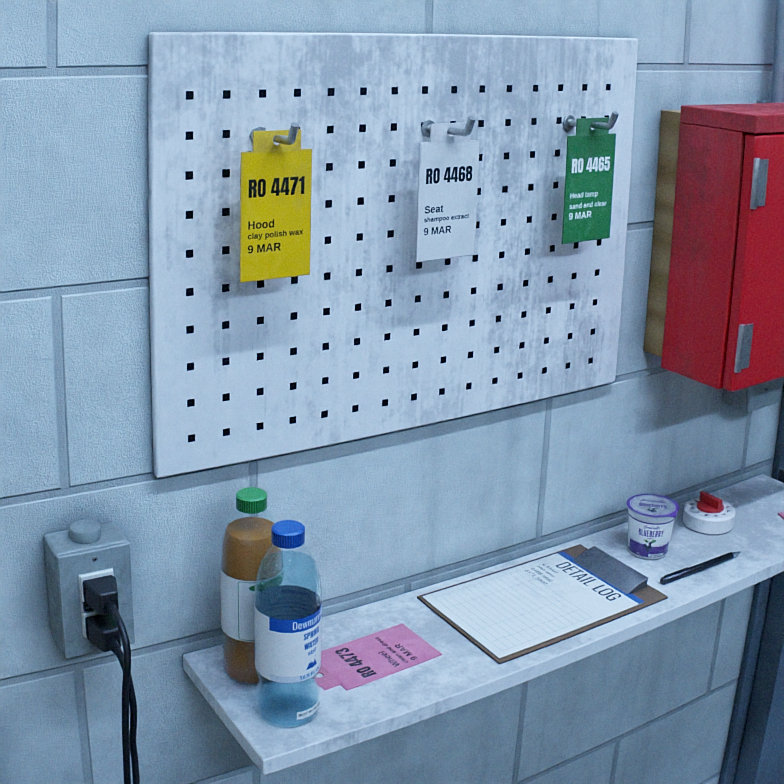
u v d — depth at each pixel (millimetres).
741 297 1237
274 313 1084
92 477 1018
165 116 995
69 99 957
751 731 1653
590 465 1372
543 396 1293
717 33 1381
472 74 1168
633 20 1298
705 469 1502
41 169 953
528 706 1389
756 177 1211
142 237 1012
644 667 1508
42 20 934
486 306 1225
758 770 1641
